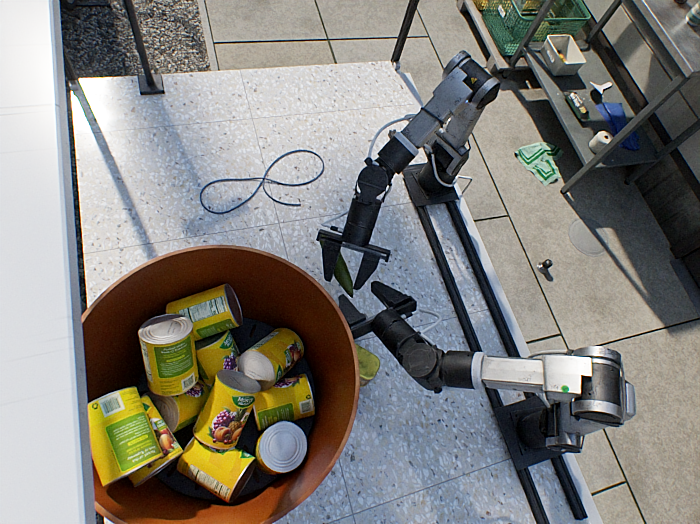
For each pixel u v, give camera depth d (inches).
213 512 26.96
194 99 48.22
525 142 95.96
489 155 92.48
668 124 87.84
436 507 36.27
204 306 29.11
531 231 86.50
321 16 100.06
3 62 9.93
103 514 21.09
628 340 80.59
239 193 44.59
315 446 29.57
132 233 40.83
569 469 39.69
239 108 48.86
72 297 8.32
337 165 48.22
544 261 81.77
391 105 53.26
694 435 75.41
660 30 67.00
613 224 91.19
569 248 86.56
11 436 7.15
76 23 86.46
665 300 85.83
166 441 25.91
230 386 28.32
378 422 38.13
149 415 26.14
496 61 99.81
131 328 29.11
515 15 101.99
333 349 29.65
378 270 44.01
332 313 28.00
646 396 76.69
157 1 92.75
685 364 80.79
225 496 28.04
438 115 32.46
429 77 98.56
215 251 27.85
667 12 68.64
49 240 8.53
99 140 44.05
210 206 43.41
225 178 44.98
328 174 47.53
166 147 45.15
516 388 26.61
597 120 89.94
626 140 88.37
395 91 54.32
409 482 36.66
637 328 82.01
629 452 72.03
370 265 36.09
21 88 9.75
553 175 92.59
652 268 88.43
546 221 88.21
